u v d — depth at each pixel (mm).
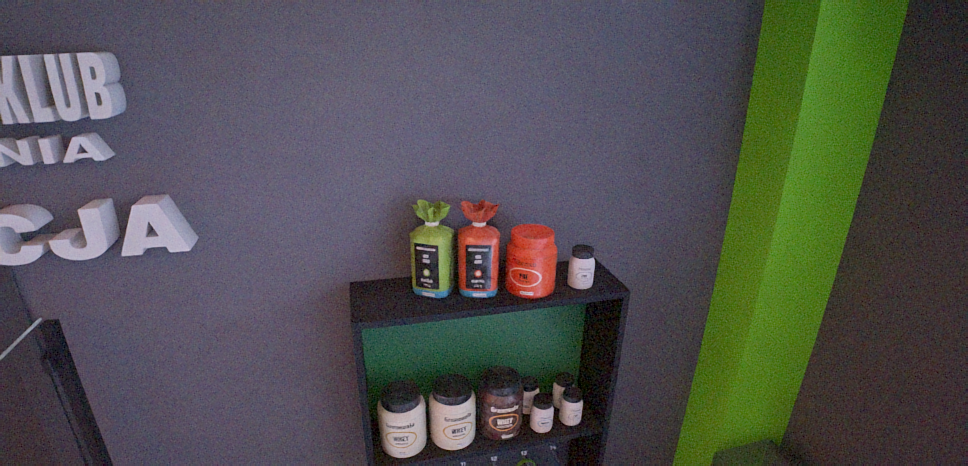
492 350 1419
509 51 1148
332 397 1368
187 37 978
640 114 1283
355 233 1216
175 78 999
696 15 1222
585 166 1299
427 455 1287
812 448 1536
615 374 1313
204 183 1089
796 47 1174
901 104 1195
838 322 1425
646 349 1582
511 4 1110
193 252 1136
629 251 1428
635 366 1598
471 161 1221
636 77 1244
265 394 1315
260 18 1000
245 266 1179
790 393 1577
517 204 1291
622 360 1574
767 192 1313
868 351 1333
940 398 1147
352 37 1057
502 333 1406
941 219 1125
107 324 1145
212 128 1053
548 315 1422
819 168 1265
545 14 1136
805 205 1298
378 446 1312
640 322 1535
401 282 1257
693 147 1357
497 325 1393
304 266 1214
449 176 1222
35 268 1059
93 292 1110
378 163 1169
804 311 1448
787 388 1563
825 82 1173
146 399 1238
